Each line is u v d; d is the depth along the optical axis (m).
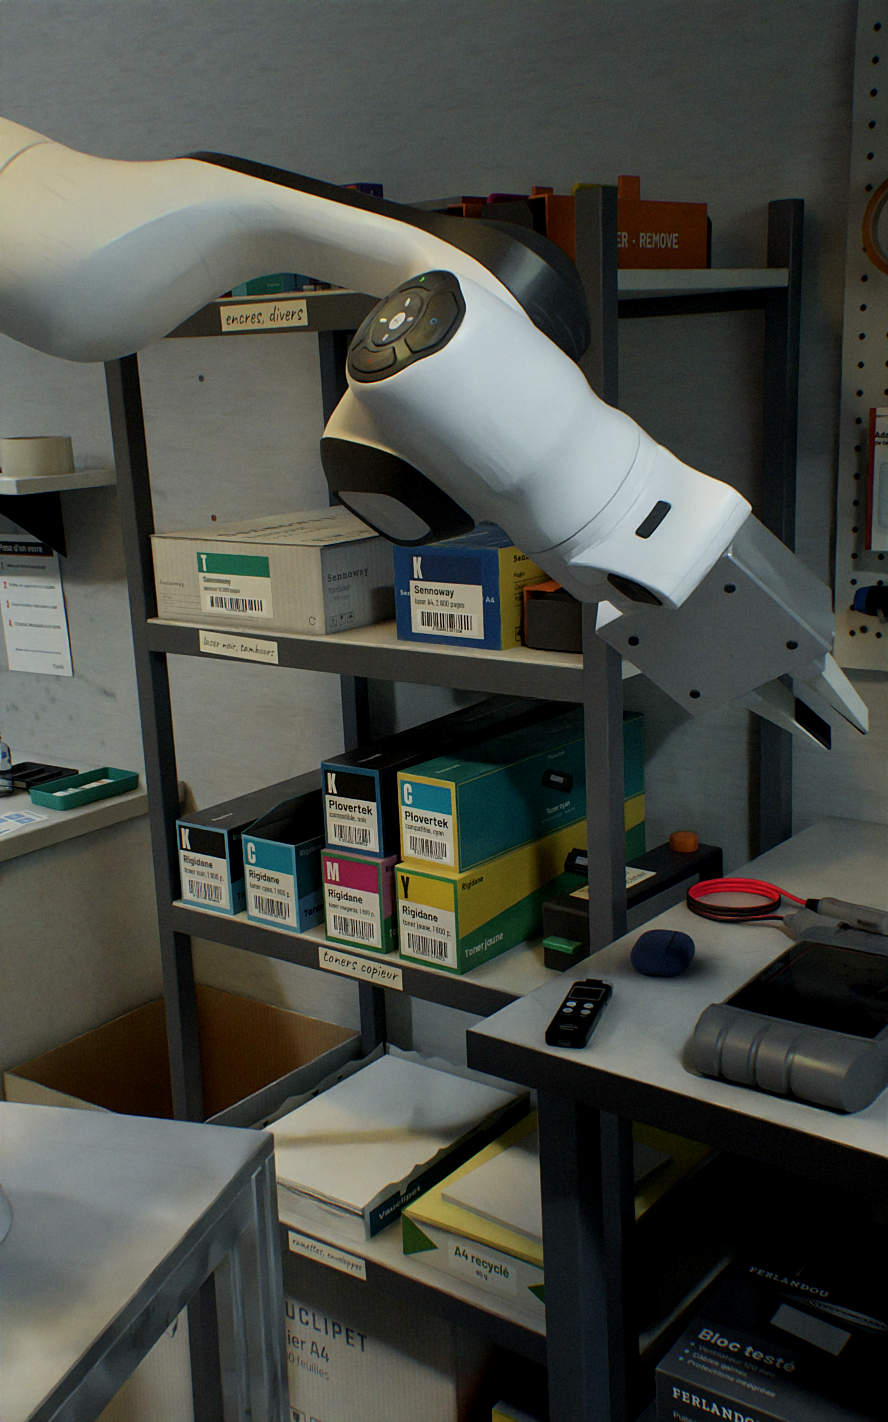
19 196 0.865
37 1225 1.150
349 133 1.811
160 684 1.686
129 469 1.625
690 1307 1.556
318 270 0.913
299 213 0.881
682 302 1.578
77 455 2.225
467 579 1.410
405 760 1.551
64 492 2.260
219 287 0.921
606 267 1.240
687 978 1.216
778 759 1.593
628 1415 1.472
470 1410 1.739
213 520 2.082
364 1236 1.674
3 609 2.403
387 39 1.753
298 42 1.829
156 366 2.088
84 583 2.277
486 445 0.751
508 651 1.400
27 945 2.059
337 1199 1.699
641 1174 1.655
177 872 1.737
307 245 0.893
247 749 2.139
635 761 1.699
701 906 1.338
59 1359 1.001
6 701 2.454
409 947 1.527
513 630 1.412
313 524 1.670
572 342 0.862
